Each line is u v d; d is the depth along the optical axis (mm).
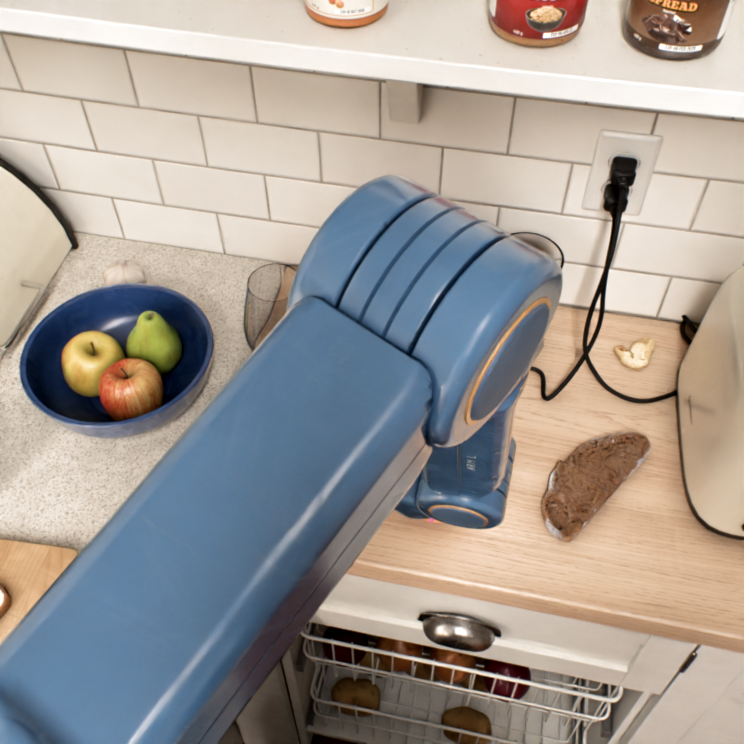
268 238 1216
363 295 345
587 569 945
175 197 1193
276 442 328
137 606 308
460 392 336
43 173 1211
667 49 682
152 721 293
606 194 1016
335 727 1601
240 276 1232
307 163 1099
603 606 918
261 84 1022
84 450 1043
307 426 329
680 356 1137
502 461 553
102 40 746
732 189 1002
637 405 1086
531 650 1067
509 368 363
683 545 964
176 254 1261
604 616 925
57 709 297
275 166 1113
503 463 559
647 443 1031
